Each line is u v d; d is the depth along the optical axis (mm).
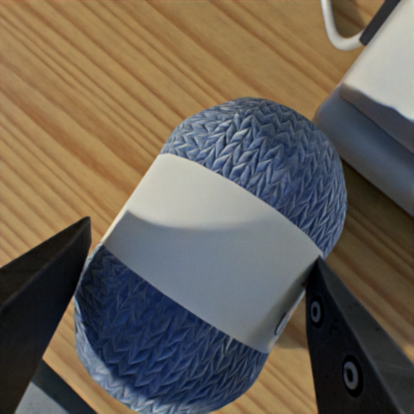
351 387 80
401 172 134
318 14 173
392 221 160
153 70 170
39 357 94
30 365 90
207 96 168
